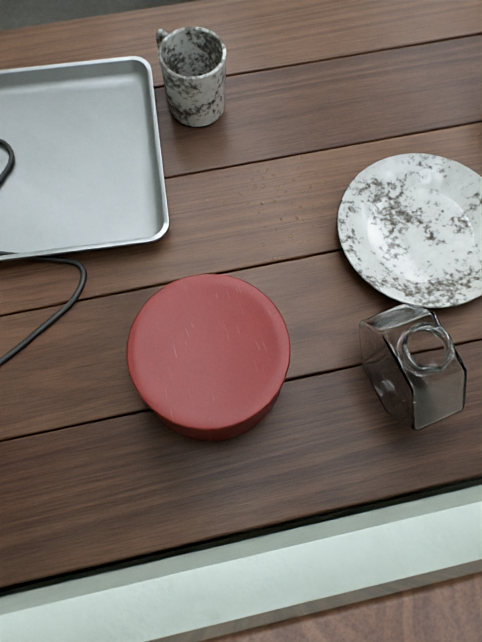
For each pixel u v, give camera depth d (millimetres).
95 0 1787
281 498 577
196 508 573
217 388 529
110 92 747
